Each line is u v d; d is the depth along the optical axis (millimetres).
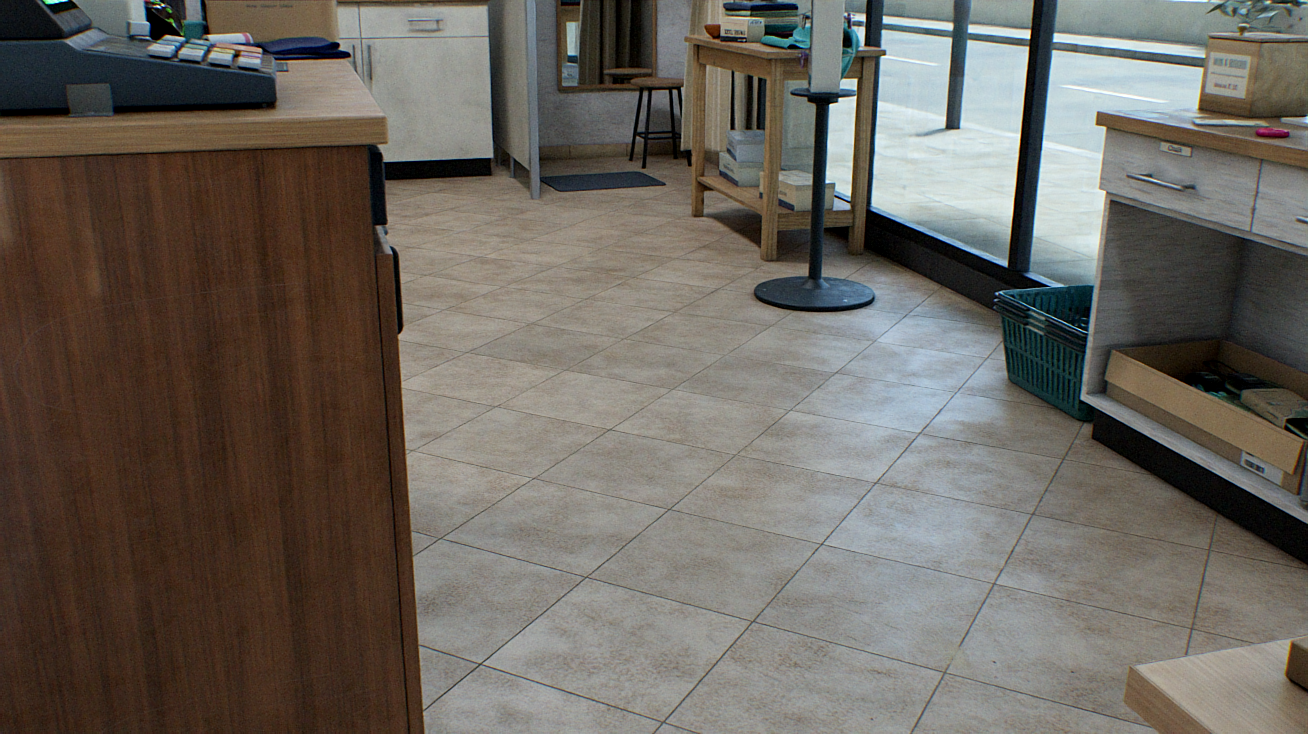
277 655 1387
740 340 3618
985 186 6069
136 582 1315
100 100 1227
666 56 6857
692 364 3404
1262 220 2235
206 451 1292
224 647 1366
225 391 1278
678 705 1851
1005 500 2553
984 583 2214
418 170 6234
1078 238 4945
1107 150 2642
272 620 1372
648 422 2978
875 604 2141
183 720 1379
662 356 3472
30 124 1158
